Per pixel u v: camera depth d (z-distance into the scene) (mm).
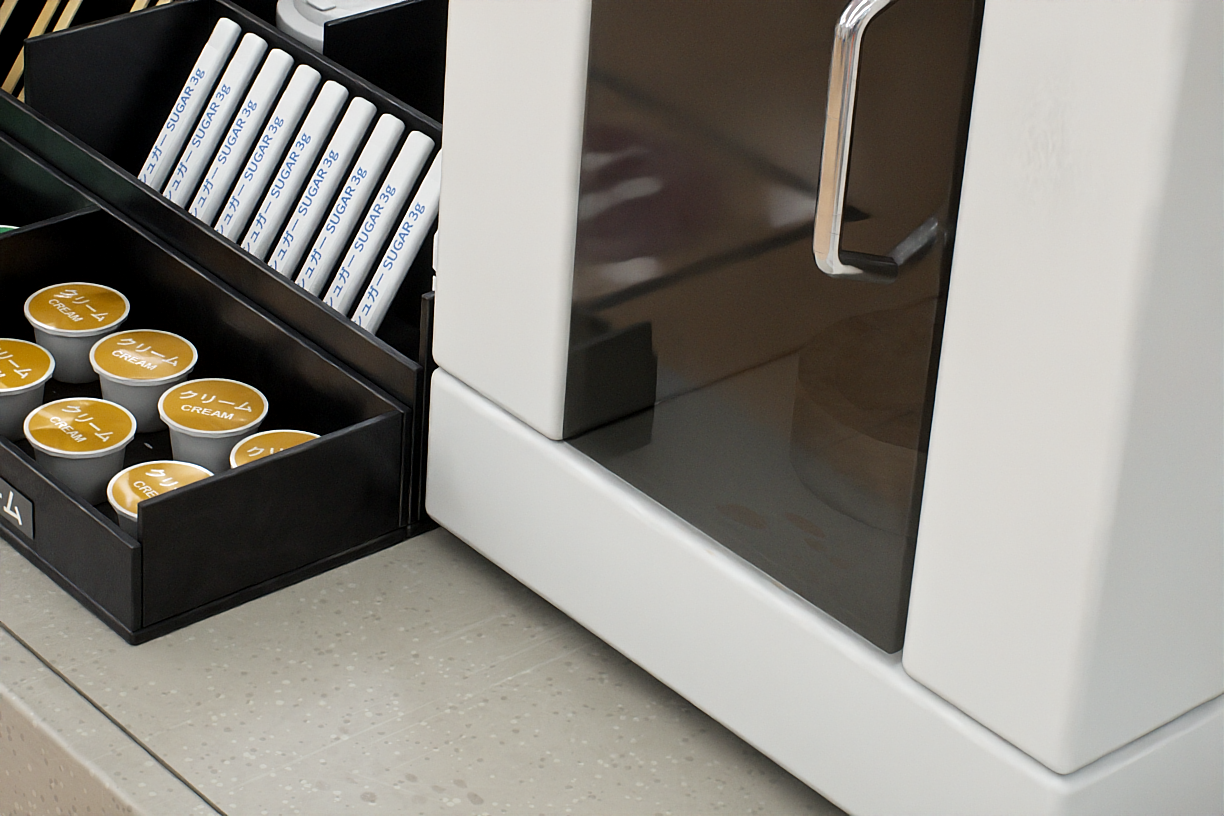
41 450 1104
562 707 1045
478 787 1005
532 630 1082
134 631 1056
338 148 1221
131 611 1051
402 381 1101
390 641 1071
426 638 1073
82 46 1257
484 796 1002
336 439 1082
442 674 1056
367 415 1115
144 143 1296
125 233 1206
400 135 1209
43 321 1178
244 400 1139
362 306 1193
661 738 1034
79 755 1006
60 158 1236
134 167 1298
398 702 1041
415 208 1190
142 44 1276
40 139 1243
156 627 1060
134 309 1215
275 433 1121
